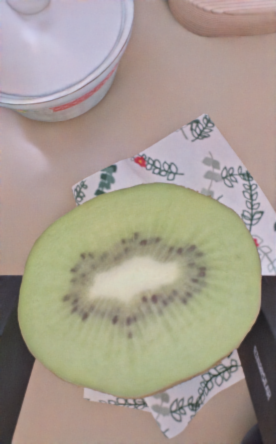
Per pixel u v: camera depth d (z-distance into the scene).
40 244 0.098
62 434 0.350
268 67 0.371
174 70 0.368
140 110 0.366
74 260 0.094
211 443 0.353
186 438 0.353
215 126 0.364
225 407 0.355
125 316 0.084
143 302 0.085
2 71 0.254
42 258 0.096
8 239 0.358
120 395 0.076
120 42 0.256
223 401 0.355
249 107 0.368
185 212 0.095
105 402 0.336
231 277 0.084
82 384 0.079
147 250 0.092
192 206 0.095
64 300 0.089
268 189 0.365
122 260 0.091
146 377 0.077
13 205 0.359
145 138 0.365
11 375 0.083
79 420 0.351
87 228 0.098
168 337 0.080
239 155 0.366
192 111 0.367
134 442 0.351
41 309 0.089
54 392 0.352
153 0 0.371
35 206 0.360
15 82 0.256
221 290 0.083
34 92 0.259
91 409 0.352
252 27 0.350
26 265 0.096
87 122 0.364
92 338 0.083
